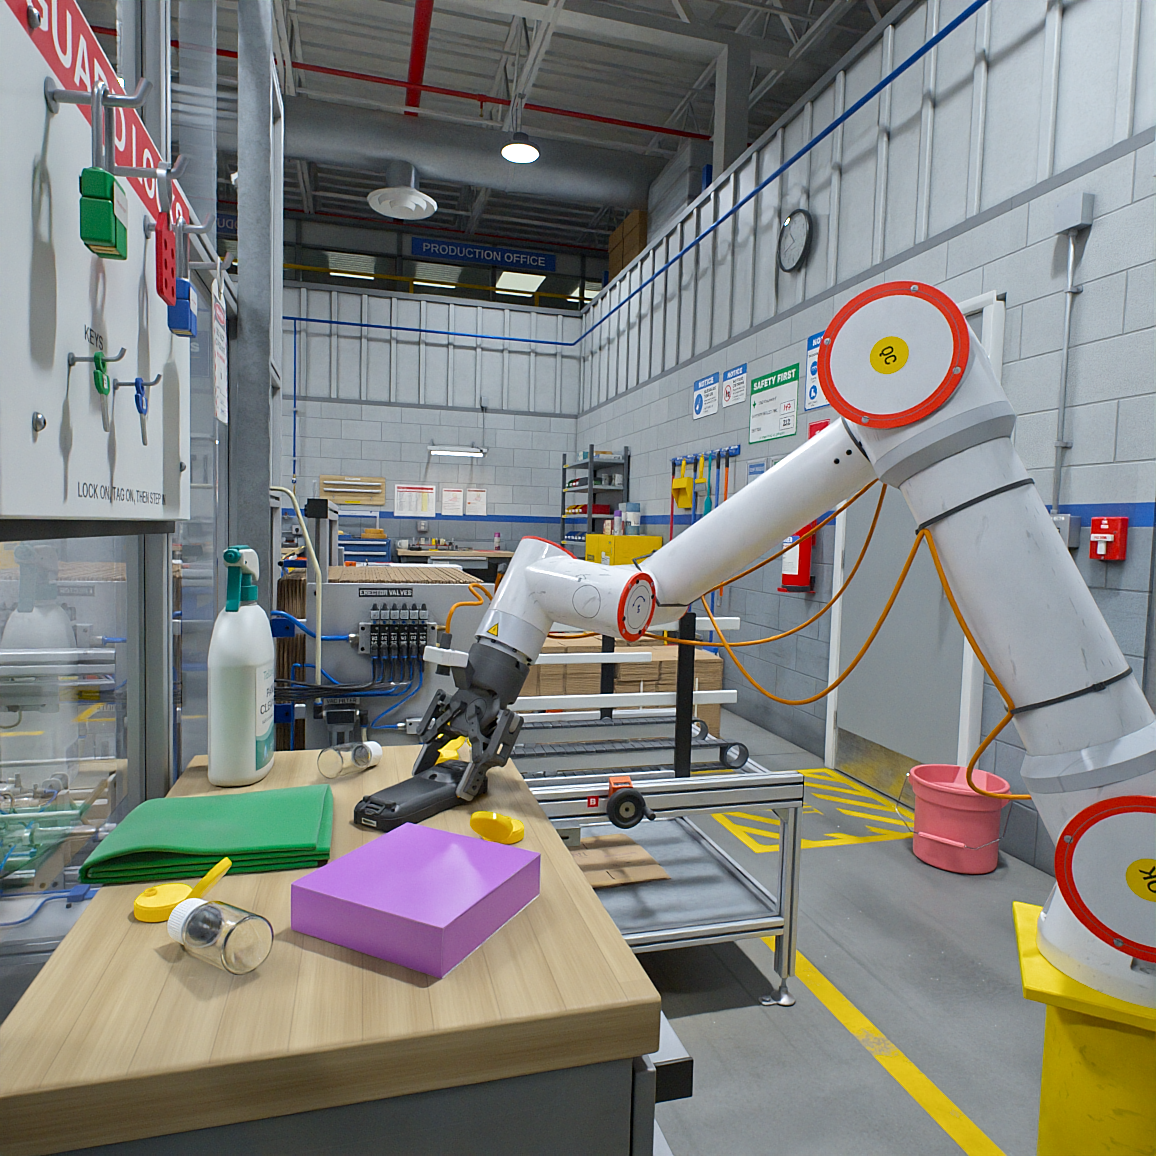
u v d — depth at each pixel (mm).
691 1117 1550
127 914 598
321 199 11337
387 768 972
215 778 884
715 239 5440
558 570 900
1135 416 2437
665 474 6210
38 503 485
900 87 3572
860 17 6976
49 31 493
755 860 2777
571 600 879
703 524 906
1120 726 566
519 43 7065
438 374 8380
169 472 814
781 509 849
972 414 605
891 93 3633
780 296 4582
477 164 7160
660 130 7688
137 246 690
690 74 7986
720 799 1844
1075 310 2647
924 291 609
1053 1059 723
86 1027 465
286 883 656
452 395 8434
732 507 882
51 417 504
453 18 7146
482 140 7110
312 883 581
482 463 8539
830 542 4015
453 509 8482
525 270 10400
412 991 510
